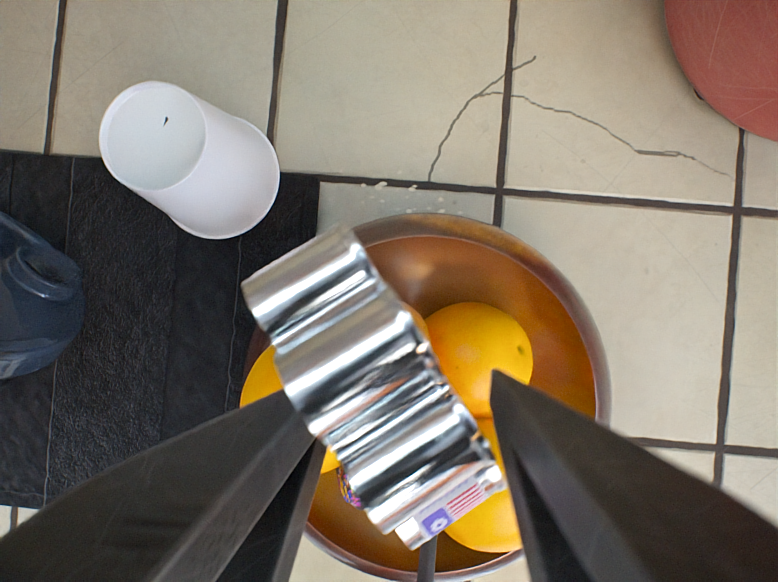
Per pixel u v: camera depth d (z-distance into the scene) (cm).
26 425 34.1
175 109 25.7
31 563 5.1
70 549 5.3
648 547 5.5
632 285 33.1
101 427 33.9
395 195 33.8
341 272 10.7
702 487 6.6
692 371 32.9
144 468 7.0
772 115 29.3
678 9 30.5
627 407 33.0
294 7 34.3
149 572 5.1
